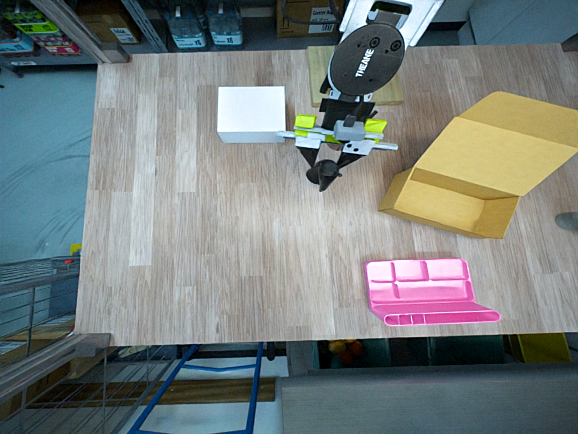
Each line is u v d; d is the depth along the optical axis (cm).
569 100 49.0
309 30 129.8
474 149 36.8
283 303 42.0
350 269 43.0
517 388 37.0
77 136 138.8
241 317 41.6
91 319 41.6
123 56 49.2
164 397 84.7
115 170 46.4
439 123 48.1
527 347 107.2
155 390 88.6
